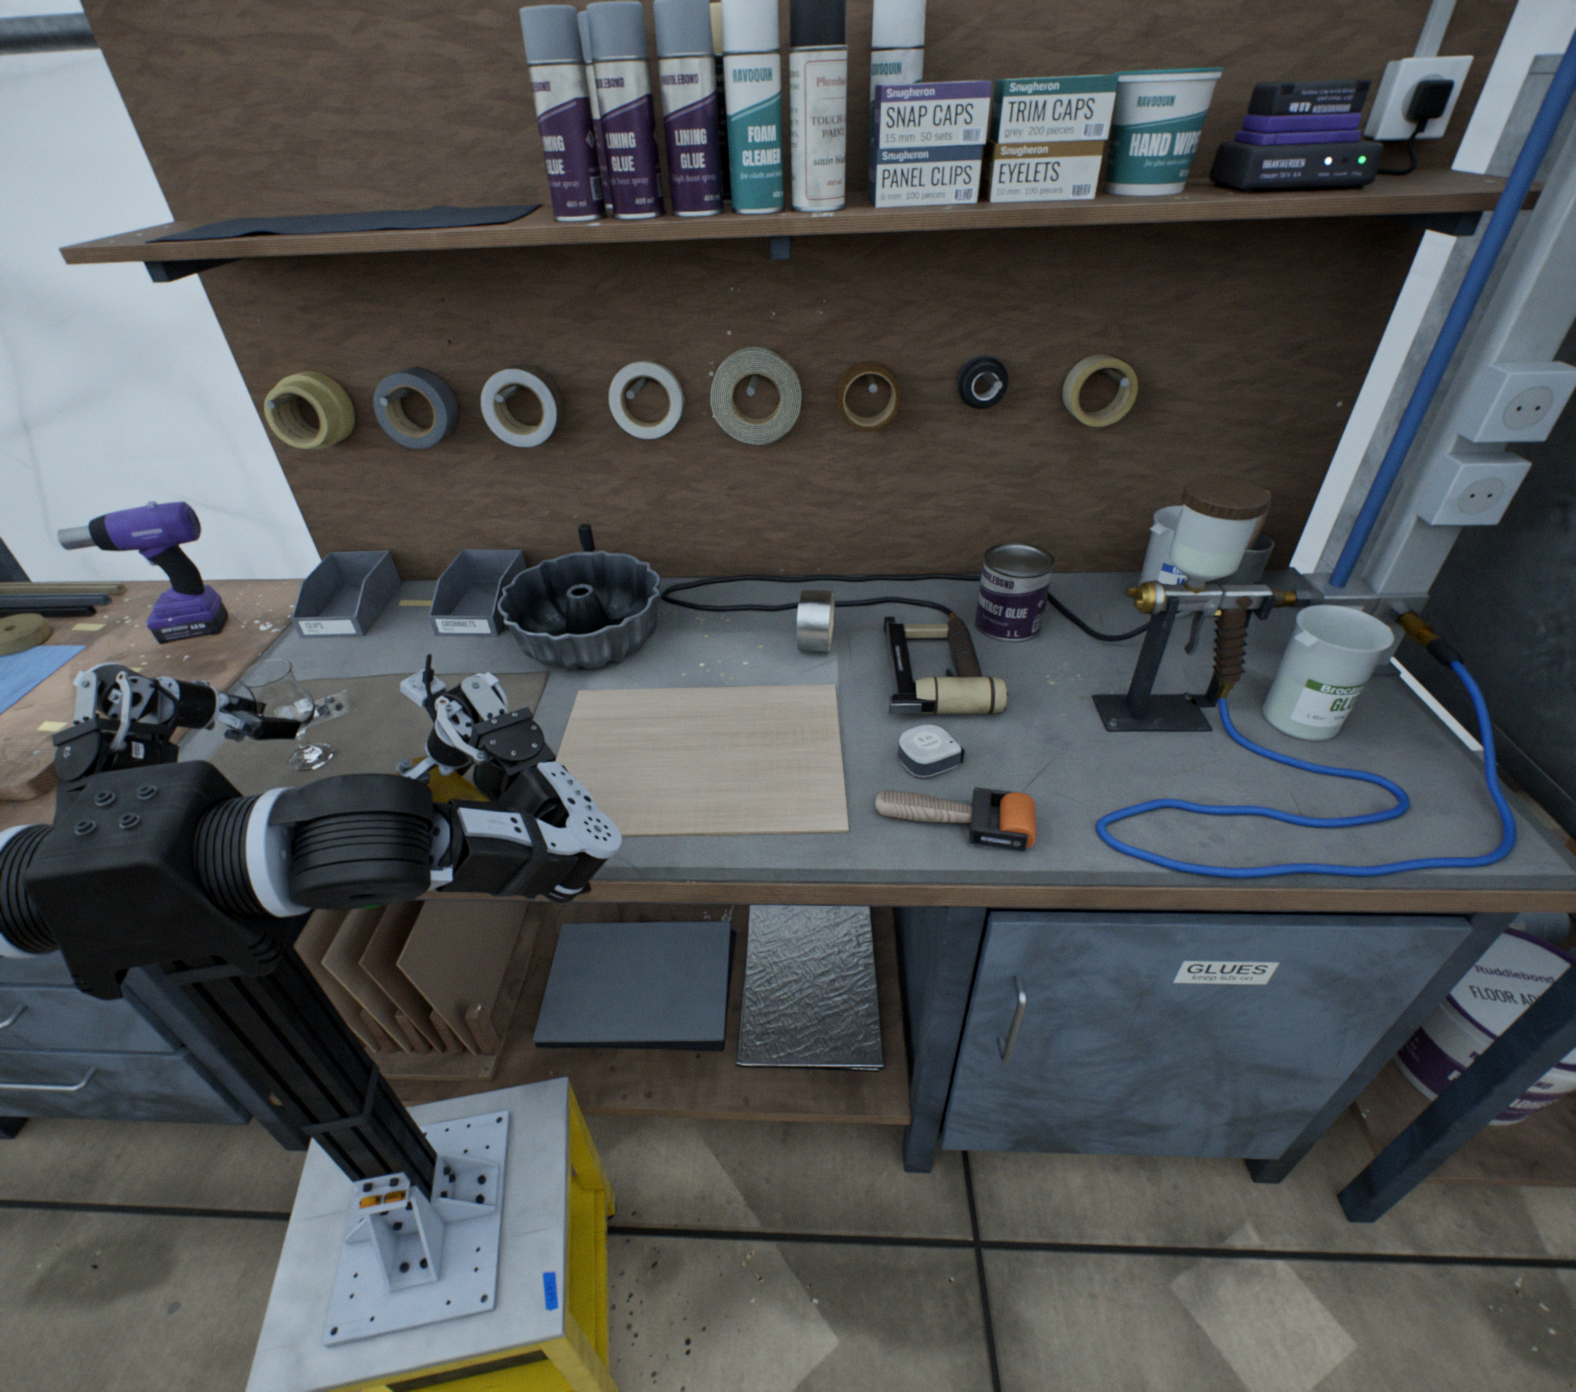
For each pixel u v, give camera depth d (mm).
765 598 1444
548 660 1252
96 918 579
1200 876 915
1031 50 1013
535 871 738
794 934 1658
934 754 1042
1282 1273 1347
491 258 1193
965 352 1242
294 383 1266
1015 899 935
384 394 1274
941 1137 1398
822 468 1370
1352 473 1737
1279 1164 1403
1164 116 910
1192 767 1056
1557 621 1002
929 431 1321
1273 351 1219
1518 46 1287
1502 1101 1114
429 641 1377
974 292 1189
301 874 596
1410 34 984
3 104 1437
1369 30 984
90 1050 1341
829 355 1255
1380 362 1592
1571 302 892
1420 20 975
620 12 856
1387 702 1144
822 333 1235
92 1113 1482
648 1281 1378
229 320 1266
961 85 900
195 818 604
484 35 1031
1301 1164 1478
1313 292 1166
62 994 1215
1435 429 1023
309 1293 989
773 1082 1435
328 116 1093
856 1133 1557
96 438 1826
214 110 1095
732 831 993
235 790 657
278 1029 745
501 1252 1016
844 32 870
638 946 1639
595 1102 1420
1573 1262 1346
